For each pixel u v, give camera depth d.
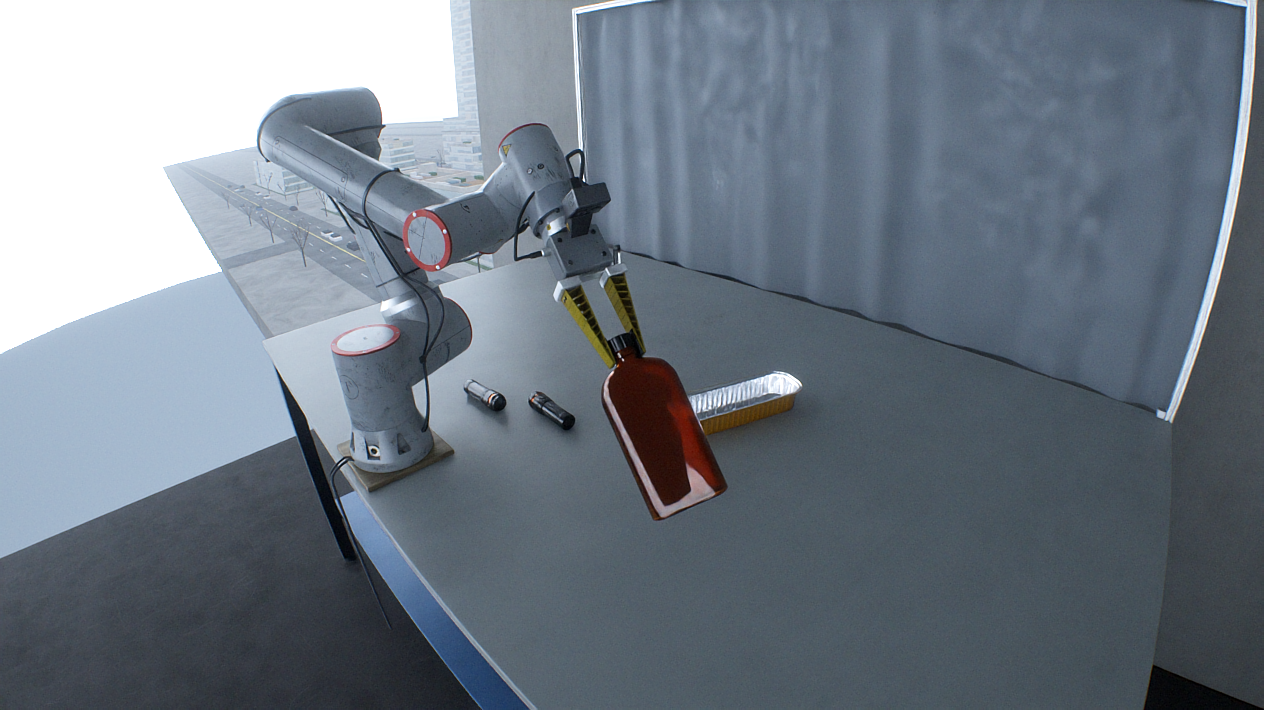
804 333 1.361
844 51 1.249
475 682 1.131
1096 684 0.455
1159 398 0.915
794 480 0.865
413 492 0.866
